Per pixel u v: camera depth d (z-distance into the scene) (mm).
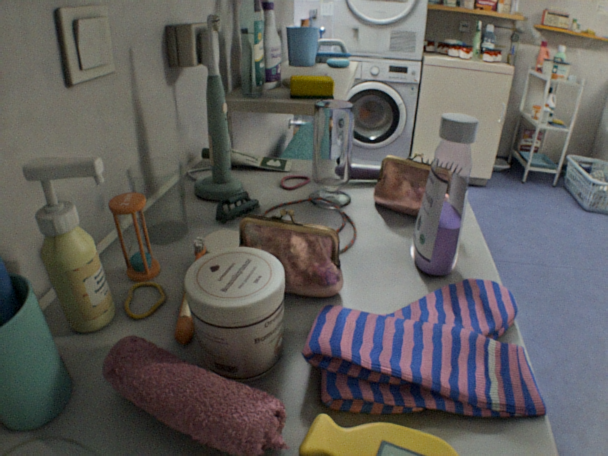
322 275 375
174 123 621
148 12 494
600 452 993
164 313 367
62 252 295
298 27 1155
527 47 2734
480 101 2412
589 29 2466
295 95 788
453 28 2785
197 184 585
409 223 529
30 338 227
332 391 275
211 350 284
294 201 571
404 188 533
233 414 228
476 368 290
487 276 426
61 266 296
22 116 318
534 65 2790
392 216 546
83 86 396
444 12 2738
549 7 2541
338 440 235
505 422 265
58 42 345
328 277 376
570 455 1001
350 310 336
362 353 286
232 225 516
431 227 405
